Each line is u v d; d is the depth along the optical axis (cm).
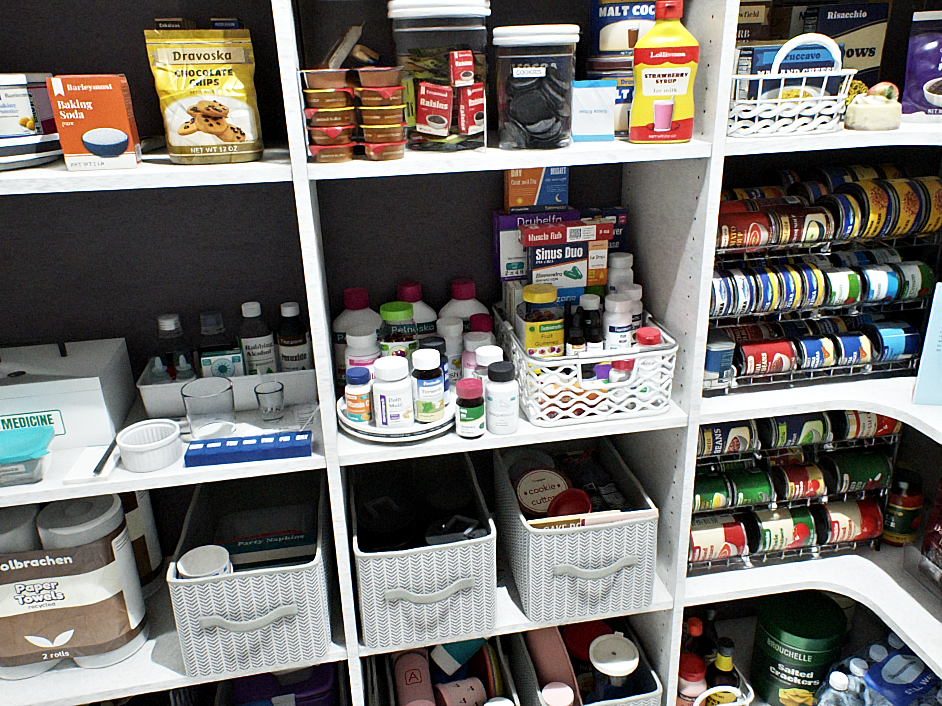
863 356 135.3
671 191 126.1
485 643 164.5
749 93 113.3
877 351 136.5
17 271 133.7
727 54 106.7
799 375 141.8
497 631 136.9
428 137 112.2
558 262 135.9
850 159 154.7
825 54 113.4
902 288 131.5
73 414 121.5
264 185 135.8
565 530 130.1
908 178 128.9
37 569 122.2
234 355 131.9
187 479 115.3
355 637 131.1
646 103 110.5
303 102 114.2
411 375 123.3
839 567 149.5
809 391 135.3
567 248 135.3
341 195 138.9
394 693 159.6
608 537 131.8
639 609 141.1
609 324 131.3
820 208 126.2
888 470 145.8
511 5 132.6
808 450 153.4
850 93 129.6
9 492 111.7
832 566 149.8
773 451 150.1
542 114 108.6
